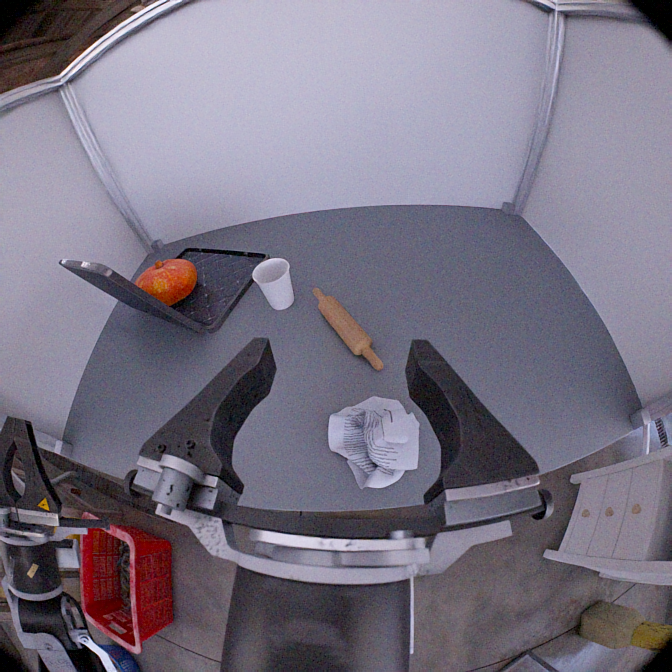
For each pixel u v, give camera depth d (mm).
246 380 115
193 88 391
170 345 526
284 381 444
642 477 341
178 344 524
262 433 393
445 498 67
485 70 340
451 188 696
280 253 666
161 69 311
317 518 70
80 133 349
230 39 293
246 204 749
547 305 471
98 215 543
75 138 346
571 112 293
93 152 422
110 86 287
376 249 629
